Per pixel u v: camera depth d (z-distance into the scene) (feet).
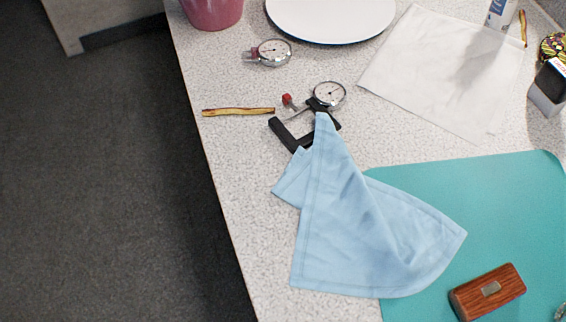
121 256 4.881
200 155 5.586
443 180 1.838
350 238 1.707
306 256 1.692
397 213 1.762
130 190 5.347
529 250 1.645
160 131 5.817
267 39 2.283
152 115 5.972
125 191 5.342
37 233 5.057
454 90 2.100
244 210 1.812
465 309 1.469
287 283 1.641
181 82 6.277
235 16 2.374
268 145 1.980
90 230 5.066
